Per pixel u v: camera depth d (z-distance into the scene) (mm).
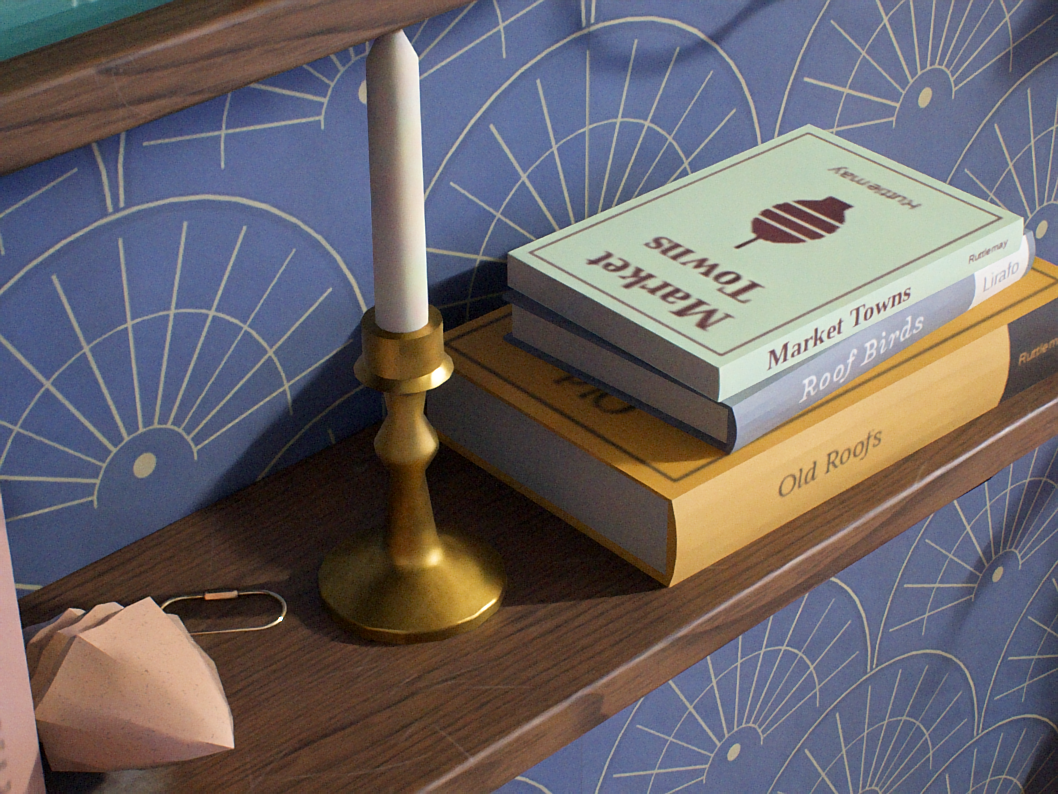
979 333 1083
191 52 672
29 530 984
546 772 1323
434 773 898
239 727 922
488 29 1056
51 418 968
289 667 953
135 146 942
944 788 1685
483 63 1062
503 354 1070
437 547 983
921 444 1082
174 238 976
